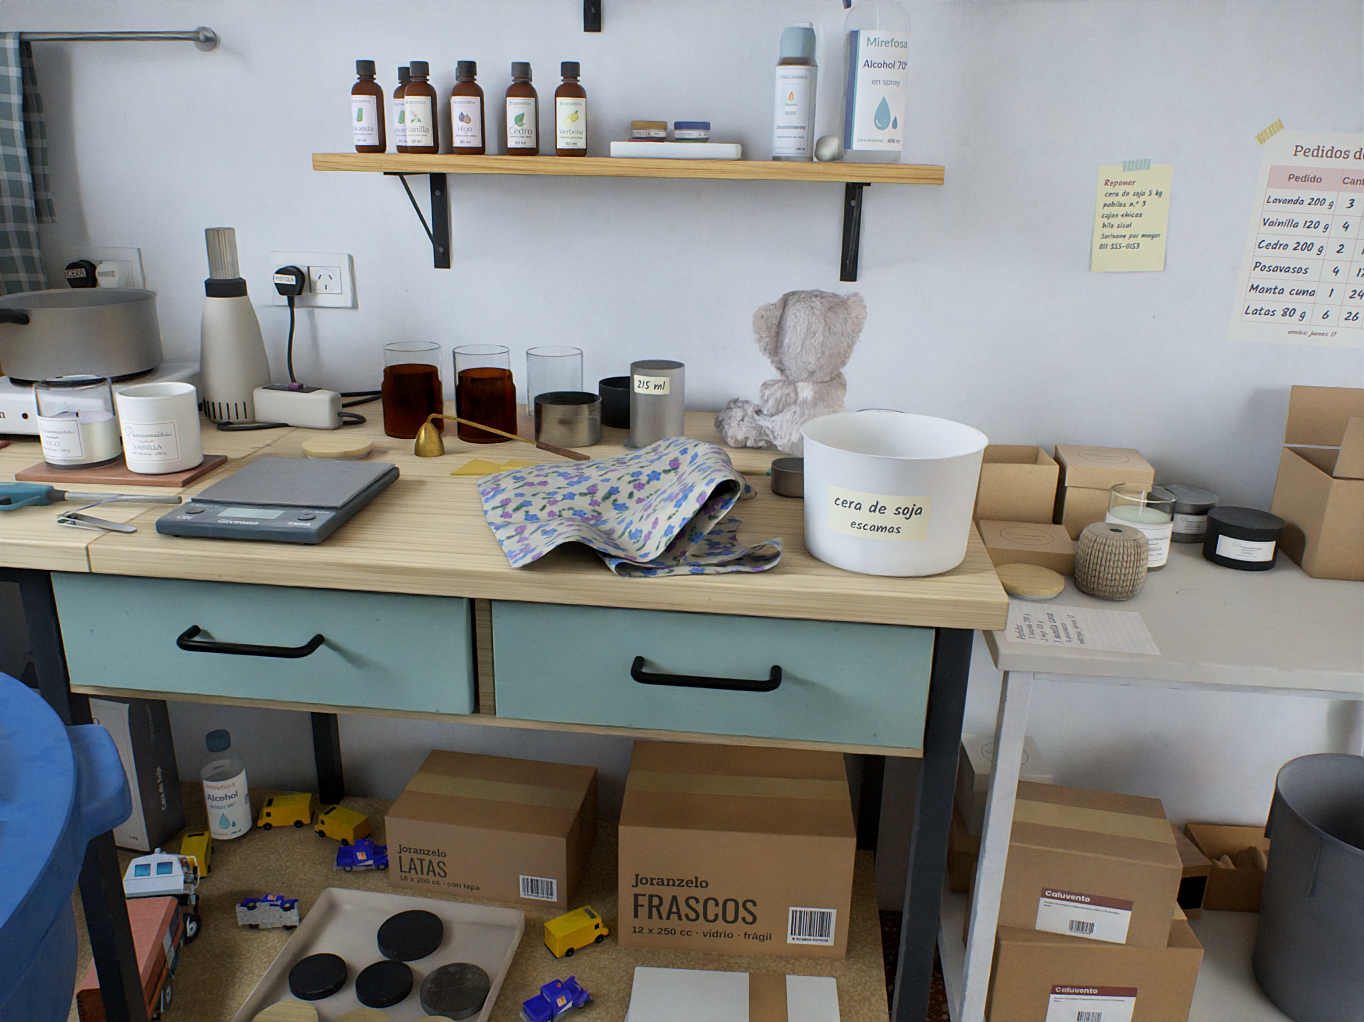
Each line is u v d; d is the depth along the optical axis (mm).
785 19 1321
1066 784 1613
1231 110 1297
